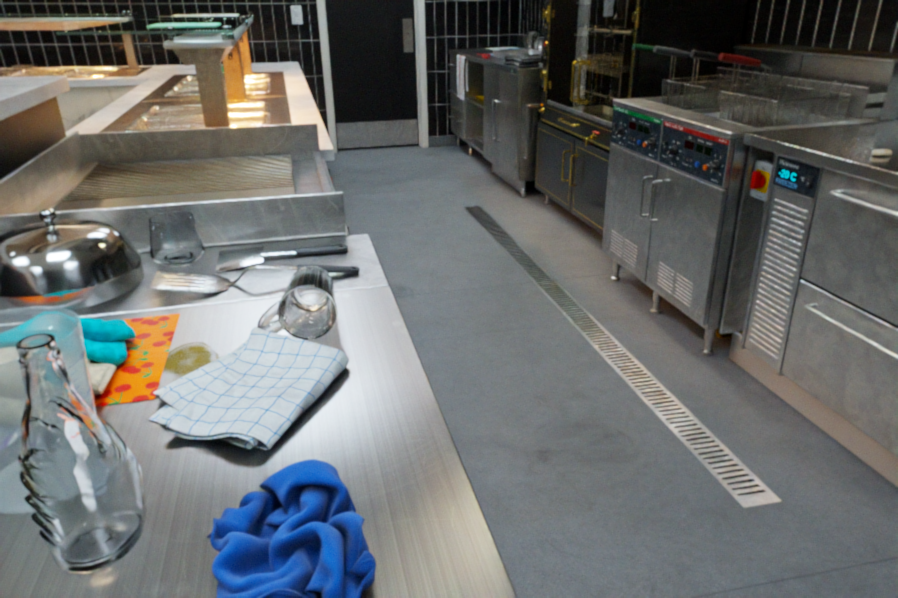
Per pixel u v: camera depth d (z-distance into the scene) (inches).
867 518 75.73
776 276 92.80
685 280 108.96
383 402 32.74
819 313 83.41
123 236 47.00
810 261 86.14
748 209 98.33
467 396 99.34
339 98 256.13
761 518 75.74
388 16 249.19
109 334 36.82
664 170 111.71
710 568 69.30
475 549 23.96
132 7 226.62
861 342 79.82
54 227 45.23
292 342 35.93
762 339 97.02
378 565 23.38
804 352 88.91
